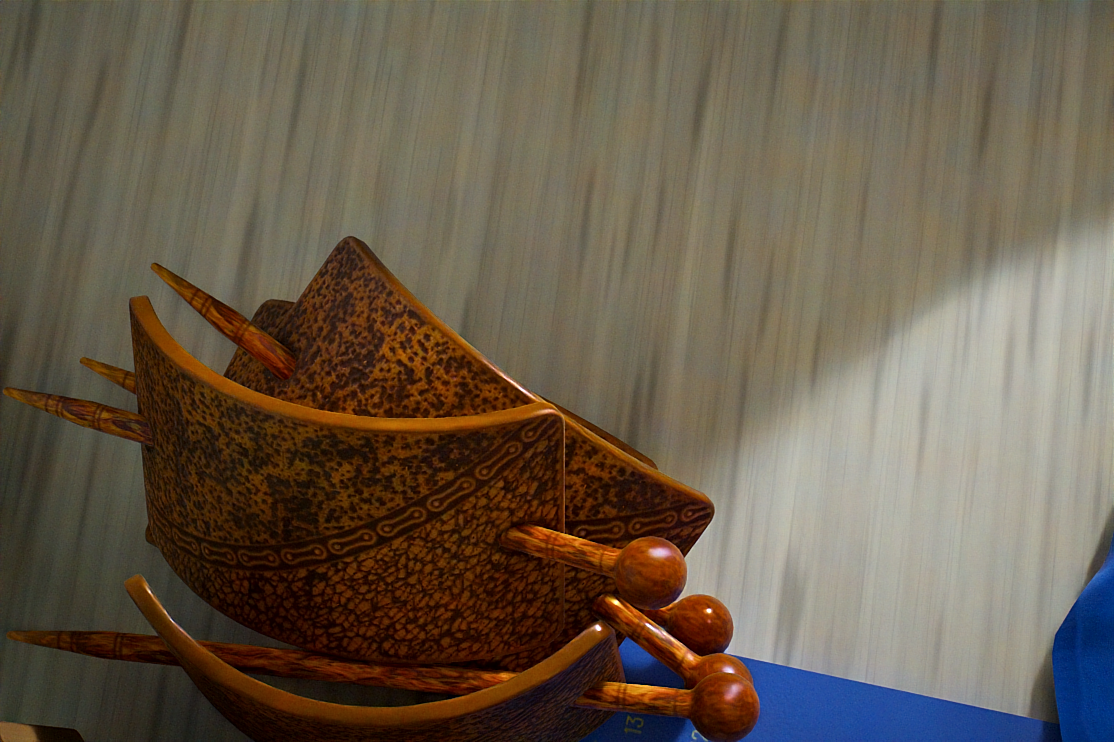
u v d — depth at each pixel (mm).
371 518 430
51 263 490
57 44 502
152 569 474
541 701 431
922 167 495
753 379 484
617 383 483
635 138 497
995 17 504
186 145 497
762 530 476
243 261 490
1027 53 501
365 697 467
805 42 502
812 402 482
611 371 484
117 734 466
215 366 484
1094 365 484
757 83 500
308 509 432
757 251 490
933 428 481
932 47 502
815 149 496
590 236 491
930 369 484
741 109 498
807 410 482
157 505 458
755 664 466
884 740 462
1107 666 462
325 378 452
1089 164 495
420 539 432
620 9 504
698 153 496
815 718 463
